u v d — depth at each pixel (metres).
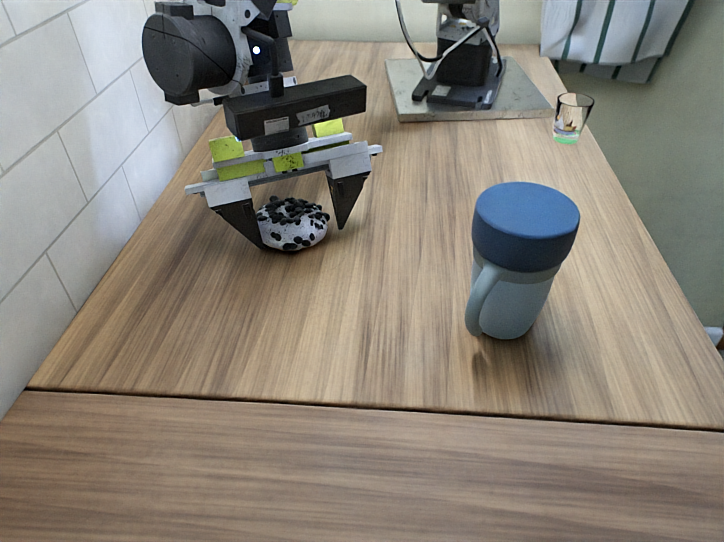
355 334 0.473
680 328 0.478
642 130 1.207
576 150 0.740
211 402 0.417
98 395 0.424
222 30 0.433
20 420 0.406
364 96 0.469
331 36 1.121
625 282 0.526
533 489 0.363
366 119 0.821
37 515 0.351
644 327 0.479
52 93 0.447
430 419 0.405
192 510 0.352
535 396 0.421
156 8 0.408
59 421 0.405
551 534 0.340
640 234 0.588
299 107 0.442
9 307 0.408
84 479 0.370
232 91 0.463
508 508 0.353
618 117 1.192
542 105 0.822
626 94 1.157
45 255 0.446
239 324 0.483
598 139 1.229
